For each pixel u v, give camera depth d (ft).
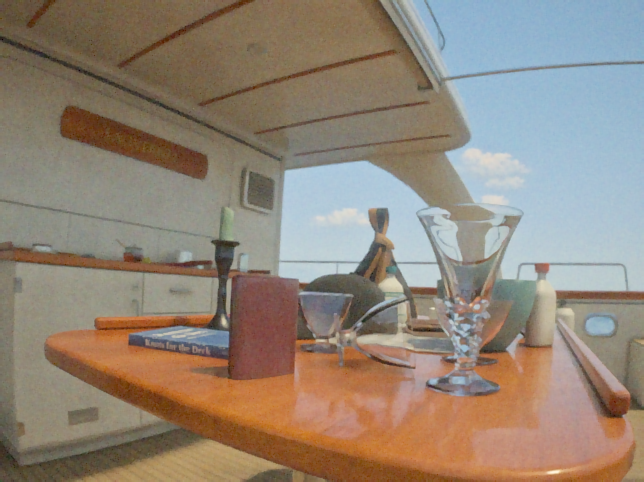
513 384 1.291
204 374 1.303
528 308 2.027
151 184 7.900
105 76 6.751
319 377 1.385
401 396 1.160
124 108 7.197
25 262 4.197
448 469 0.665
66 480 3.994
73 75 6.142
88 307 4.942
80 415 4.678
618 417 0.838
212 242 2.440
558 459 0.644
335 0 5.150
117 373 1.199
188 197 8.816
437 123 9.378
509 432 0.820
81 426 4.685
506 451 0.711
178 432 6.351
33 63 5.407
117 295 5.366
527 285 1.987
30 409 4.059
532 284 2.017
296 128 10.274
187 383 1.162
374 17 5.078
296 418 0.924
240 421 0.913
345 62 6.875
